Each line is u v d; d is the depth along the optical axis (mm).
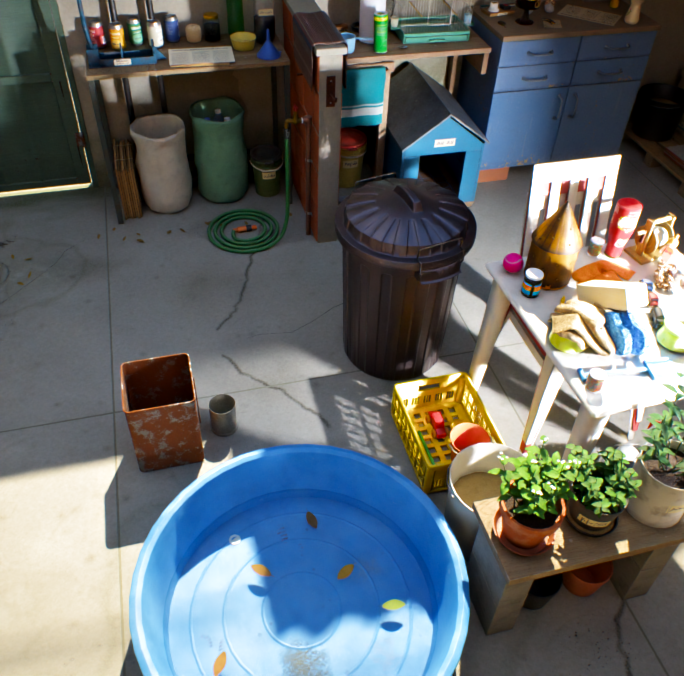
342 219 2657
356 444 2711
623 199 2353
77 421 2753
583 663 2131
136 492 2527
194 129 3666
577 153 4135
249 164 4138
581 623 2221
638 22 3721
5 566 2306
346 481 2447
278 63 3370
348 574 2256
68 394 2854
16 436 2692
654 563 2137
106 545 2371
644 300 2099
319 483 2476
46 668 2076
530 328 2196
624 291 2074
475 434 2634
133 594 2021
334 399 2876
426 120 3565
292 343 3108
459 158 3988
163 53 3396
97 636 2149
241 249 3590
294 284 3406
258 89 3850
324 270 3492
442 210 2589
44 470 2584
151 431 2448
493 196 4035
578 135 4050
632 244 2524
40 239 3611
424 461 2470
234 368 2987
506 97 3763
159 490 2535
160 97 3671
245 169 3849
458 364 3041
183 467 2610
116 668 2082
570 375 2040
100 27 3345
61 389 2872
